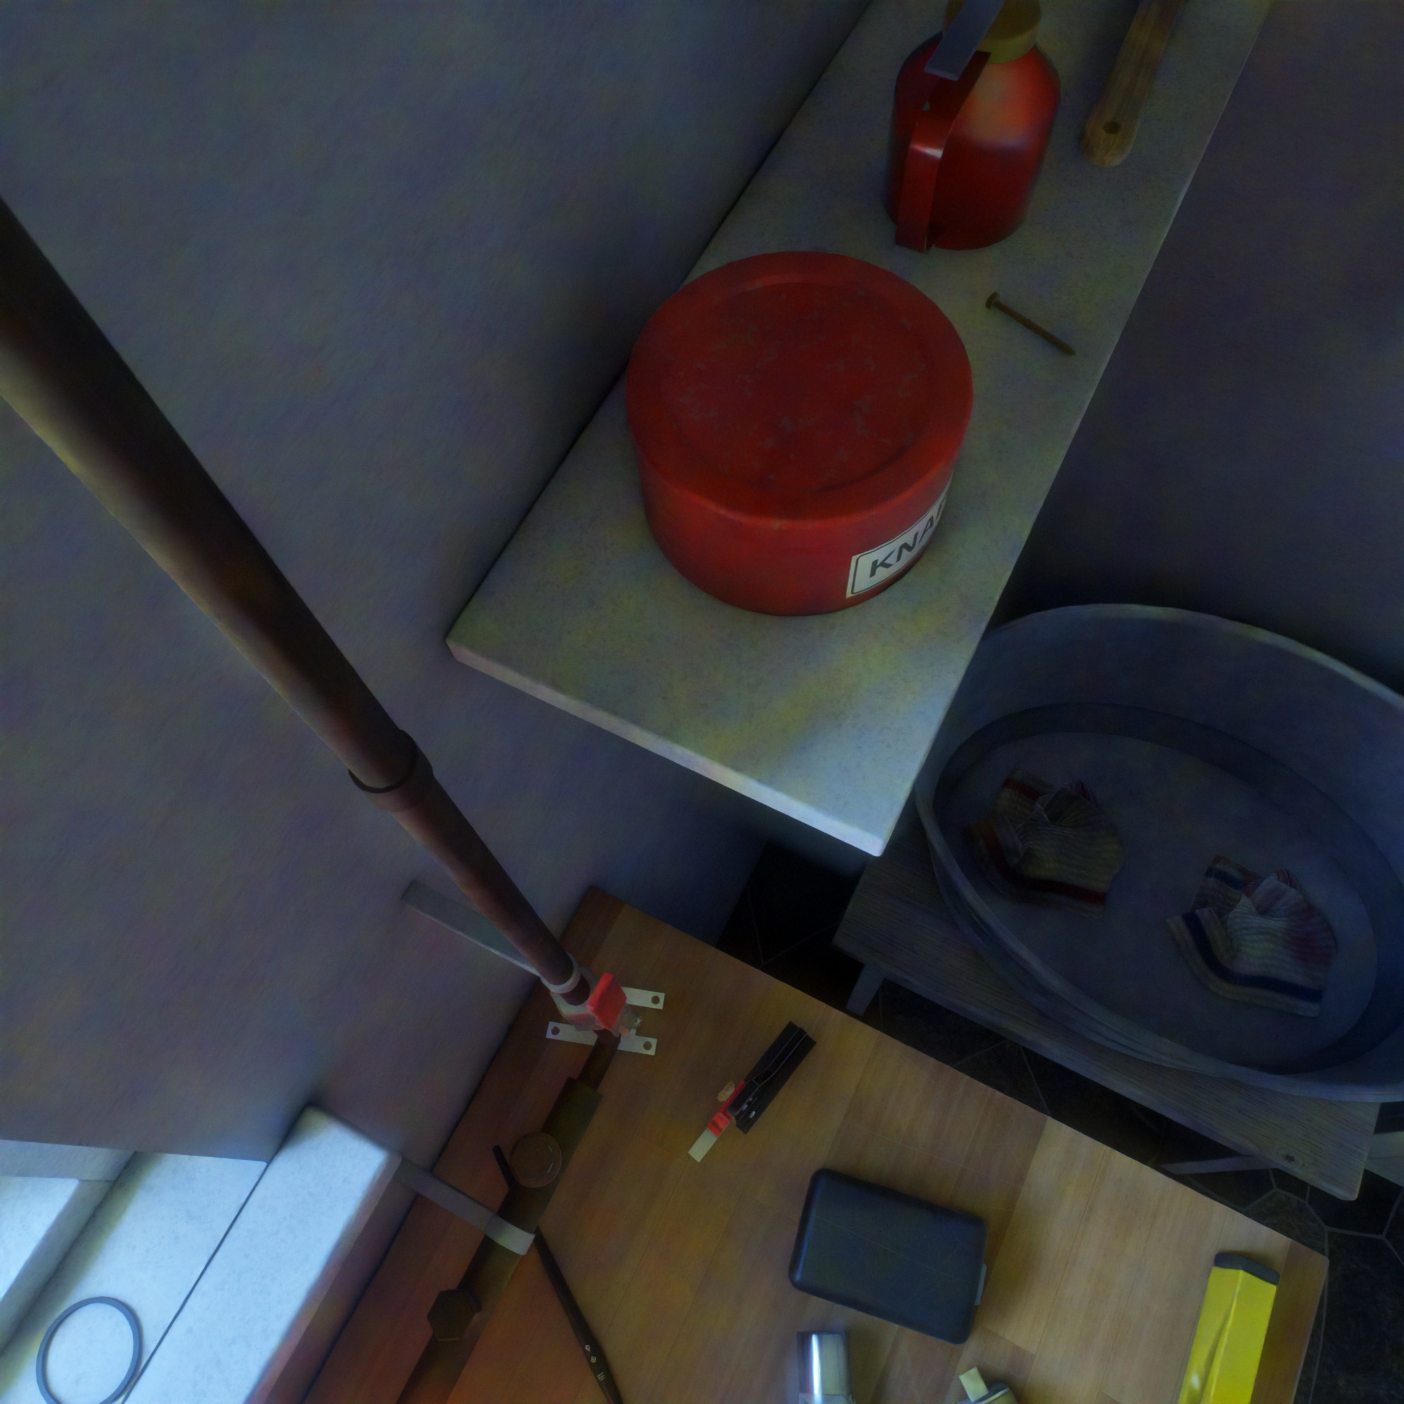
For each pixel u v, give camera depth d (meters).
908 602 0.455
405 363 0.357
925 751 0.428
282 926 0.435
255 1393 0.480
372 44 0.287
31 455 0.245
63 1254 0.500
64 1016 0.335
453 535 0.432
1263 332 0.888
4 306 0.126
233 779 0.365
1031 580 1.320
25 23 0.206
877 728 0.433
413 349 0.358
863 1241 0.696
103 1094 0.371
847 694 0.439
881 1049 0.786
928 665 0.443
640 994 0.805
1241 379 0.937
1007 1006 1.240
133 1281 0.497
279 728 0.377
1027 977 1.118
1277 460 0.992
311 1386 0.722
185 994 0.392
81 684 0.286
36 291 0.129
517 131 0.361
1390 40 0.676
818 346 0.423
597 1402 0.705
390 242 0.326
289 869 0.422
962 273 0.526
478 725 0.530
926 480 0.395
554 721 0.625
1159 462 1.061
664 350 0.424
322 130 0.283
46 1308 0.494
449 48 0.314
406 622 0.426
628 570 0.466
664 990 0.809
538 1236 0.738
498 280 0.387
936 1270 0.688
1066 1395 0.697
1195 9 0.596
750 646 0.449
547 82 0.365
